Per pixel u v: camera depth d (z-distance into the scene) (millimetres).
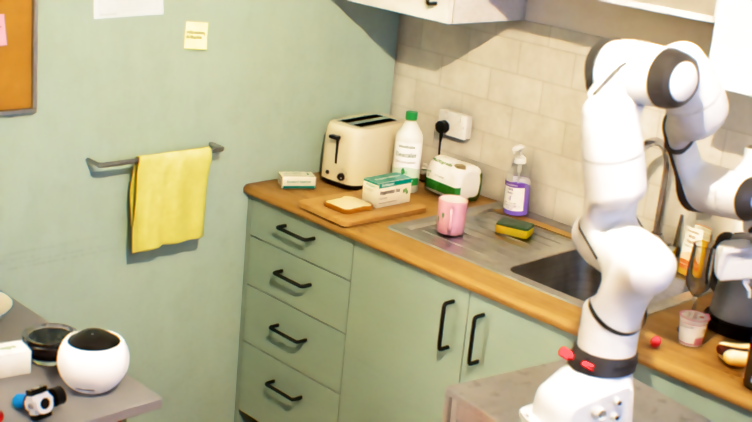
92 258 3286
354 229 3284
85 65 3104
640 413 2307
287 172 3613
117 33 3144
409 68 3856
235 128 3511
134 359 3487
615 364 2191
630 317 2164
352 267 3325
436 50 3761
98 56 3123
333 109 3766
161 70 3273
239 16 3408
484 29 3609
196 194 3381
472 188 3620
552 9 3429
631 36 3253
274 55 3538
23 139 3038
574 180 3449
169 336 3555
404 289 3188
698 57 2123
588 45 3348
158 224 3318
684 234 3213
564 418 2175
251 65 3487
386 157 3684
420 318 3160
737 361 2591
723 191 2307
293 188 3590
